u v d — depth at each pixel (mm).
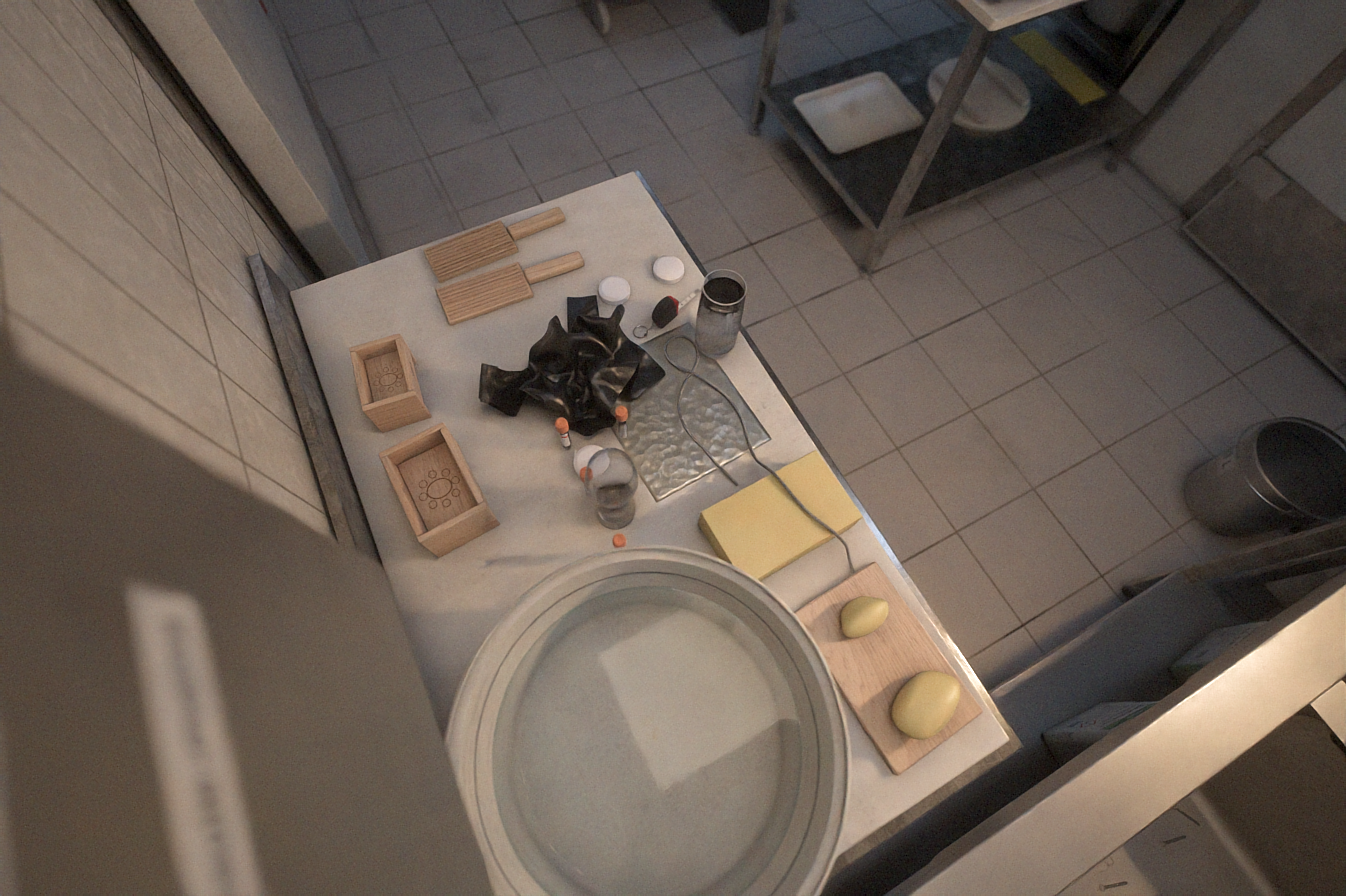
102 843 145
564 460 887
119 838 150
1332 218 1916
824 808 602
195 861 168
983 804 1333
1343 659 817
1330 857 857
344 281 997
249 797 202
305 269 1302
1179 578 1551
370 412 838
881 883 1268
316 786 242
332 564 362
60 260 466
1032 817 729
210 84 994
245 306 833
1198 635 1496
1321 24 1834
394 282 1000
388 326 966
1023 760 1370
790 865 603
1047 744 1375
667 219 1102
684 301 1001
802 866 585
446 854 334
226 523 266
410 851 295
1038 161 2162
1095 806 736
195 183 861
